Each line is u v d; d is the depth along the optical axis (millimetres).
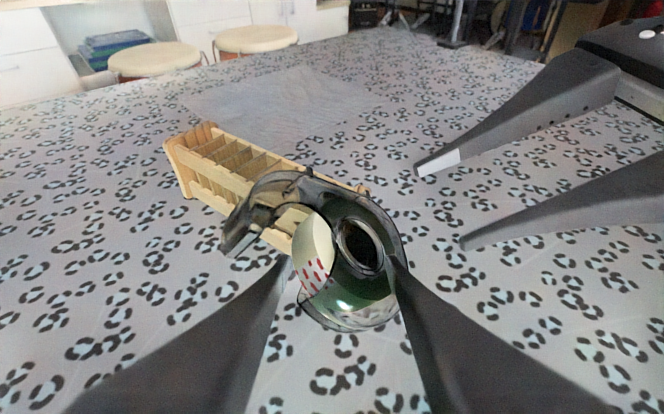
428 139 539
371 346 278
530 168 470
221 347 85
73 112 648
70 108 662
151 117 623
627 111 601
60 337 289
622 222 126
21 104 1560
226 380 74
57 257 360
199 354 82
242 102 665
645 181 120
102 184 462
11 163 509
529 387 70
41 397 252
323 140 544
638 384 251
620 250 352
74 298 320
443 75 761
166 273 341
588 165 473
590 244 359
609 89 163
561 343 276
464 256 350
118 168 492
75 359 274
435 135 549
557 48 2826
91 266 350
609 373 257
